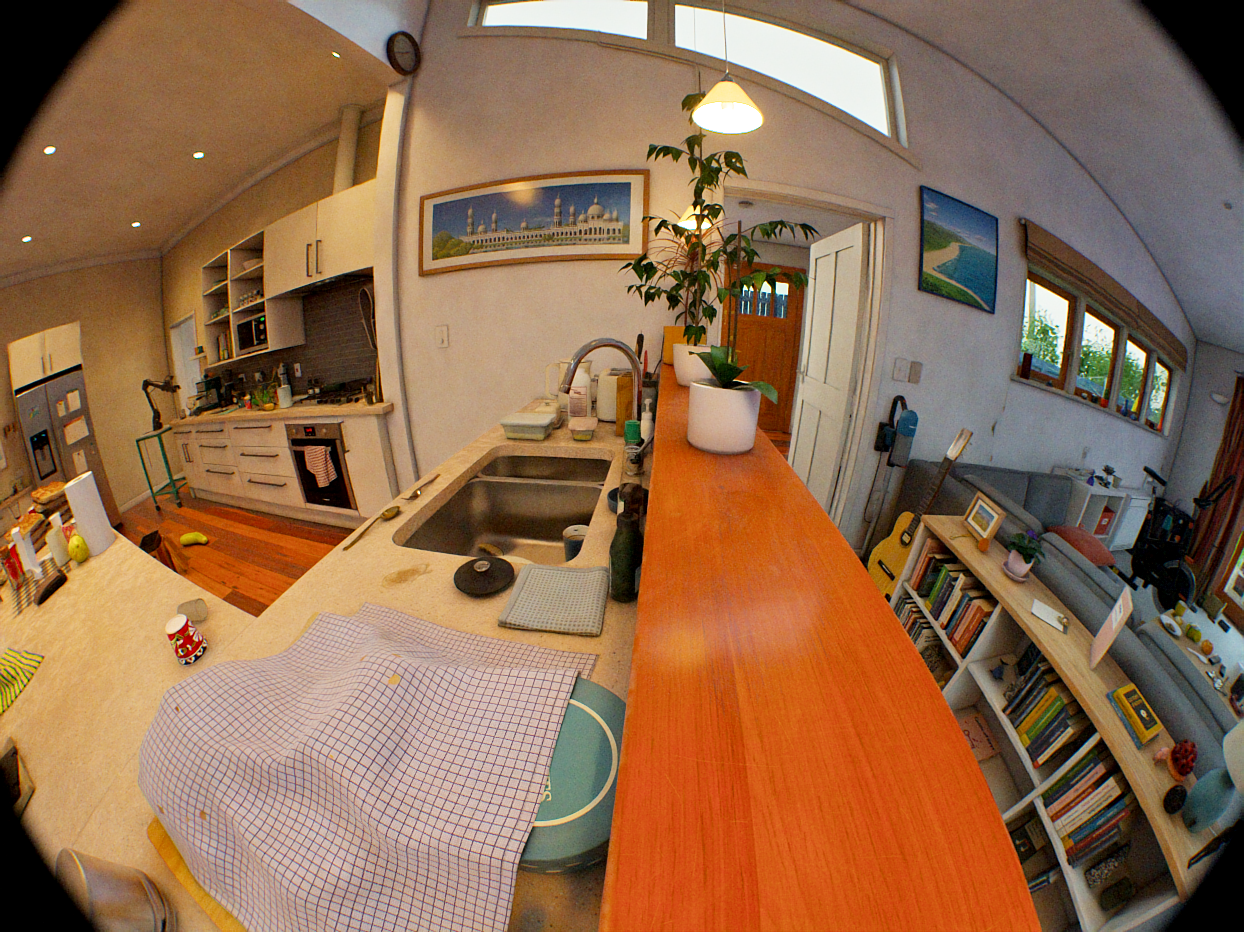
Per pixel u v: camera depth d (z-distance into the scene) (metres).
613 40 1.129
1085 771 0.309
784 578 0.288
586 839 0.201
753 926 0.076
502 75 1.240
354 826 0.175
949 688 0.963
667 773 0.147
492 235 1.616
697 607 0.259
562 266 1.680
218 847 0.096
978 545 1.043
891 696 0.174
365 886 0.140
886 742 0.147
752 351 4.491
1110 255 1.037
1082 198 0.950
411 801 0.206
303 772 0.185
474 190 1.518
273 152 1.520
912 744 0.141
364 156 1.755
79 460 1.111
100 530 0.402
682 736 0.166
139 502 2.204
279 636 0.413
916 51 0.883
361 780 0.193
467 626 0.508
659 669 0.208
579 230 1.591
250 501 2.390
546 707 0.311
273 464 2.139
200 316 2.253
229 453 2.159
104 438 1.624
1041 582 0.839
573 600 0.569
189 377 2.893
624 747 0.161
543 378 1.909
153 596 0.374
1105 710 0.338
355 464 2.059
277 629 0.424
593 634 0.510
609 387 1.478
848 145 1.275
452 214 1.571
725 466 0.510
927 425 1.803
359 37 0.715
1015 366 1.570
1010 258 1.324
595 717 0.307
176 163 0.848
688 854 0.109
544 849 0.190
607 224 1.572
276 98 0.944
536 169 1.481
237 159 1.325
